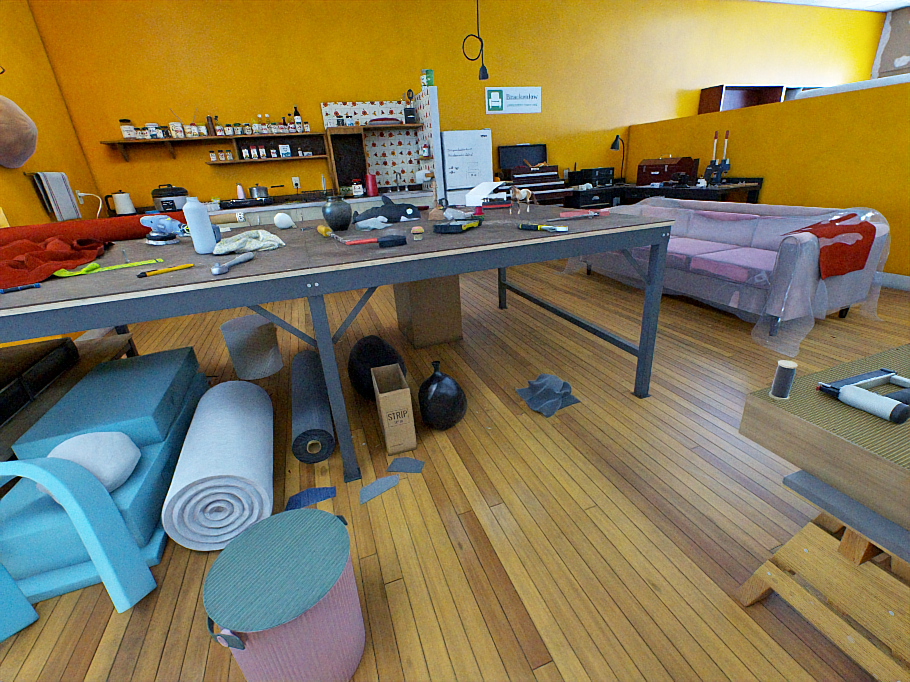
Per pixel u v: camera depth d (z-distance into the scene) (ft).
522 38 15.747
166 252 6.021
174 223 6.666
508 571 4.084
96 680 3.393
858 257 8.336
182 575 4.273
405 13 14.180
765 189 13.646
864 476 2.493
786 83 20.723
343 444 5.240
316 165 14.865
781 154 12.992
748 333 8.947
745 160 14.074
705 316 10.029
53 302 3.685
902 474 2.315
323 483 5.432
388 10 13.984
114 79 12.246
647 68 17.902
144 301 3.942
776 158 13.150
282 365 8.920
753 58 19.555
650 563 4.061
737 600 3.668
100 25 11.748
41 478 3.774
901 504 2.345
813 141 12.122
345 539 3.228
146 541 4.498
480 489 5.148
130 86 12.423
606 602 3.732
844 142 11.439
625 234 5.588
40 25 11.342
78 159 12.202
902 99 10.185
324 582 2.892
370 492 5.215
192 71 12.795
